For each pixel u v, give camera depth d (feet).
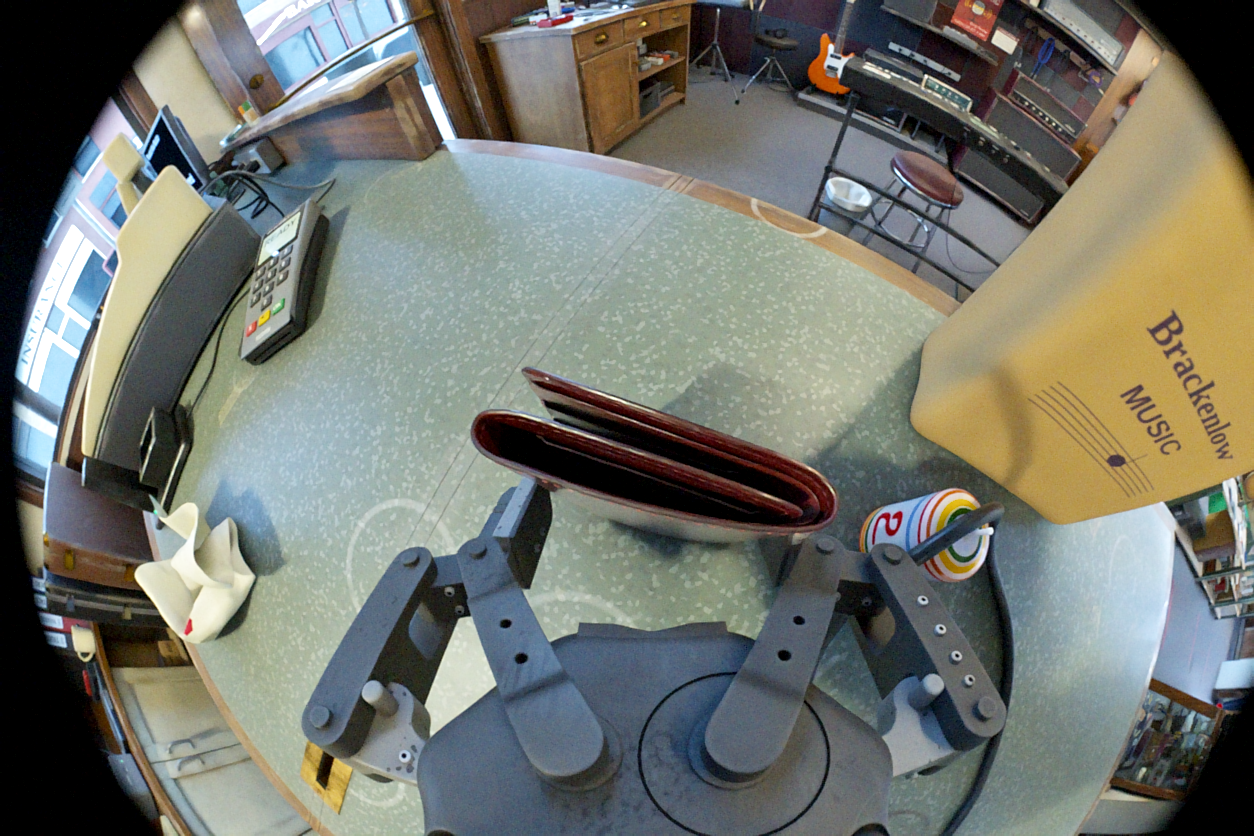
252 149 0.940
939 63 4.088
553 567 0.556
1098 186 0.172
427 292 0.737
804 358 0.671
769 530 0.233
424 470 0.605
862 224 3.931
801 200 5.021
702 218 0.793
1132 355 0.199
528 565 0.340
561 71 3.437
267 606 0.496
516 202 0.829
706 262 0.745
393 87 0.648
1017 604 0.503
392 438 0.625
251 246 0.779
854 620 0.288
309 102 0.600
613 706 0.175
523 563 0.326
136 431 0.466
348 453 0.615
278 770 0.341
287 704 0.422
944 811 0.358
